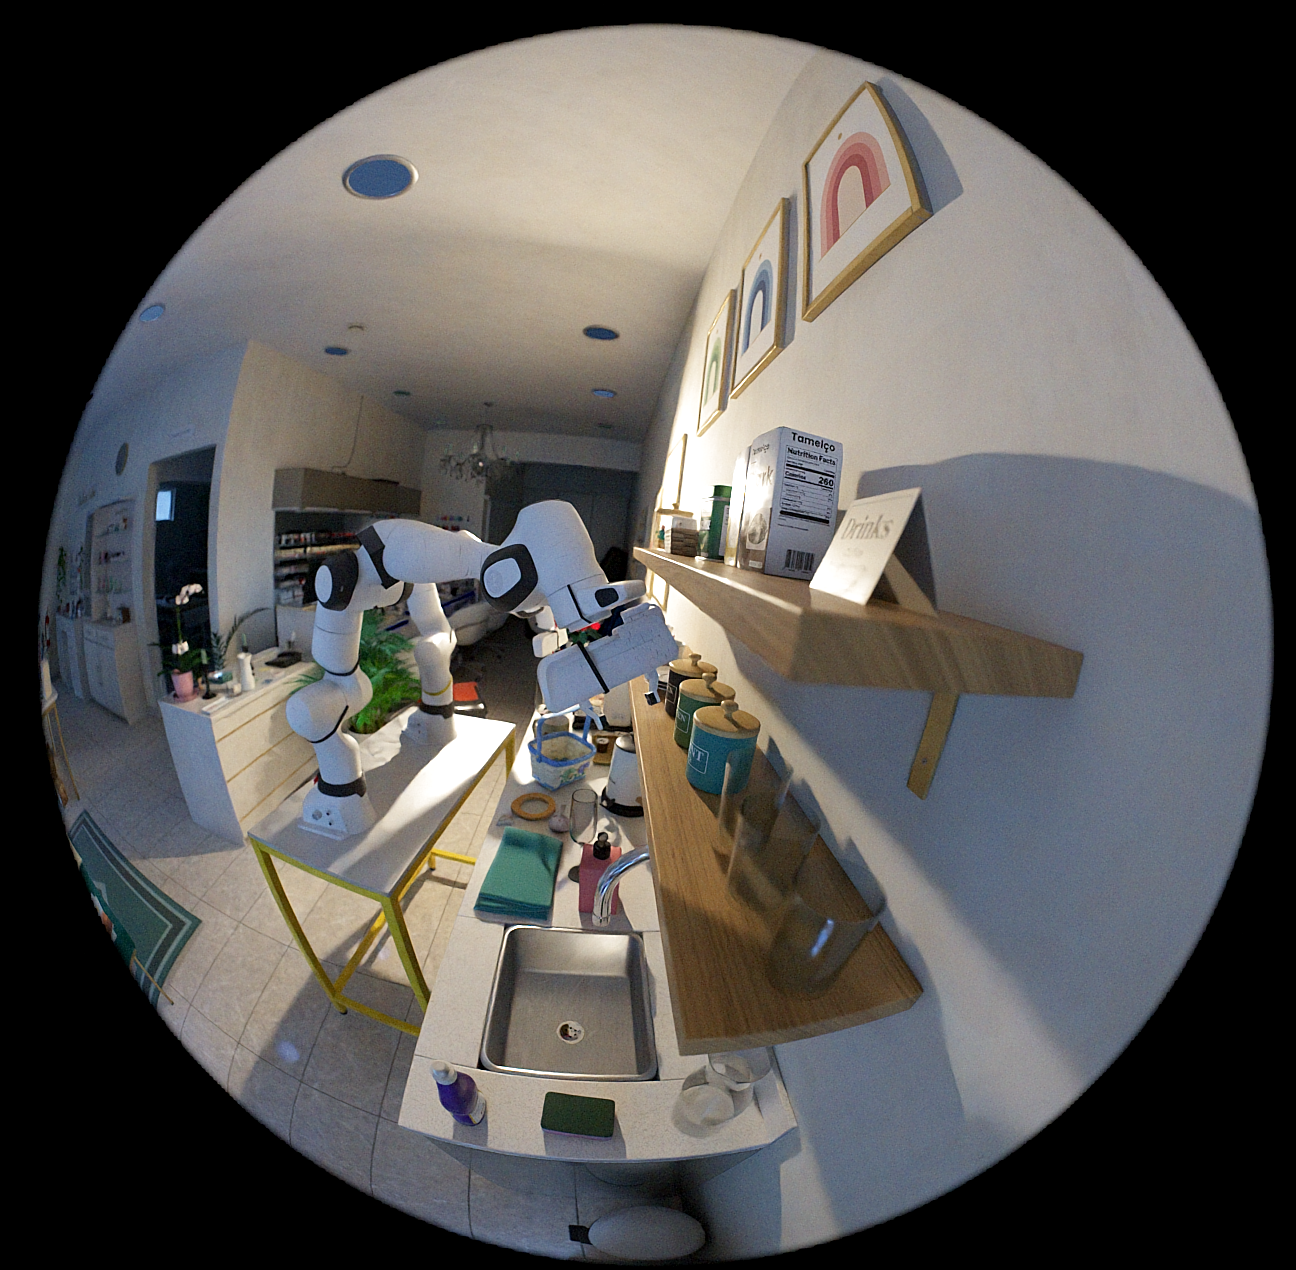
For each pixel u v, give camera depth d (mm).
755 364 779
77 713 1286
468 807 2367
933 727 300
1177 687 105
